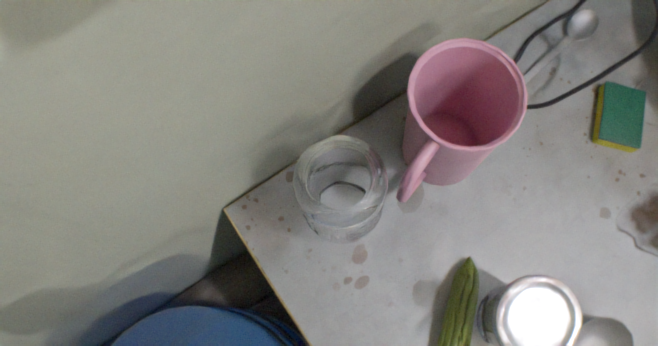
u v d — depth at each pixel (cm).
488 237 70.3
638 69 74.8
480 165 72.4
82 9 28.6
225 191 68.6
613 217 70.3
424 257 70.0
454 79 63.8
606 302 67.9
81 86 34.2
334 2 44.5
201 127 49.7
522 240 70.0
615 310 67.6
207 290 100.5
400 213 71.3
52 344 80.8
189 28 36.1
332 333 68.2
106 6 29.6
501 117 61.4
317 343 68.0
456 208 71.2
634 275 68.5
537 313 56.2
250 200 72.2
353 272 69.8
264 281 100.6
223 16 37.2
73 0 27.6
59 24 28.5
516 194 71.4
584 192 71.1
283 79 51.3
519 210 70.9
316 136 71.2
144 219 60.4
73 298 68.5
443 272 69.5
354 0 46.1
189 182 59.1
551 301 56.4
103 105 37.5
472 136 72.9
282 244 70.9
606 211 70.5
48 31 28.4
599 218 70.3
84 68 32.9
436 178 67.8
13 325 63.4
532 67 75.2
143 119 42.5
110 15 30.4
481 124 68.9
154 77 38.5
